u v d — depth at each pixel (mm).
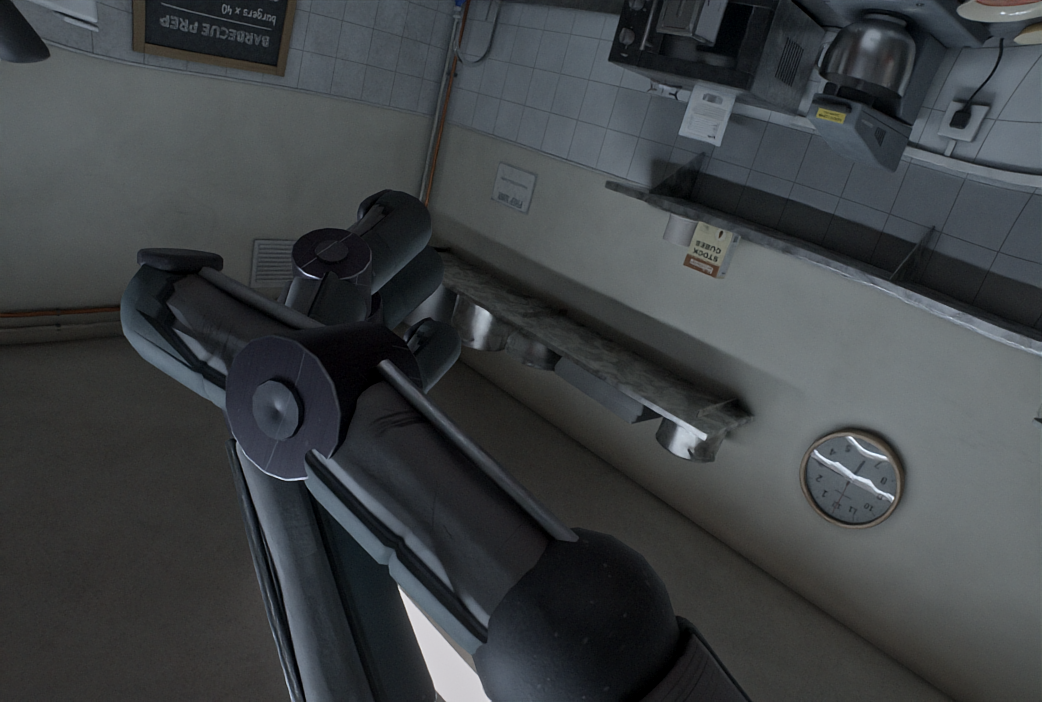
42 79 1888
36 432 1751
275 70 2354
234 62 2233
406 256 126
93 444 1782
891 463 1729
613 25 2243
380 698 69
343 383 67
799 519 1983
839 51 1324
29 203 1996
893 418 1755
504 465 2278
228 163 2421
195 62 2154
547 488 2211
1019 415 1529
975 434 1604
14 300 2087
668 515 2251
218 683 1221
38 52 411
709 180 2063
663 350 2262
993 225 1519
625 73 2235
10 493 1516
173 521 1604
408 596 1592
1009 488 1560
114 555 1437
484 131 2761
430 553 65
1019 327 1414
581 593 60
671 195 2030
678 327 2210
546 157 2541
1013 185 1483
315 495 70
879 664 1763
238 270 2654
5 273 2036
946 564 1682
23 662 1158
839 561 1903
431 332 160
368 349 73
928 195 1617
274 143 2513
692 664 61
